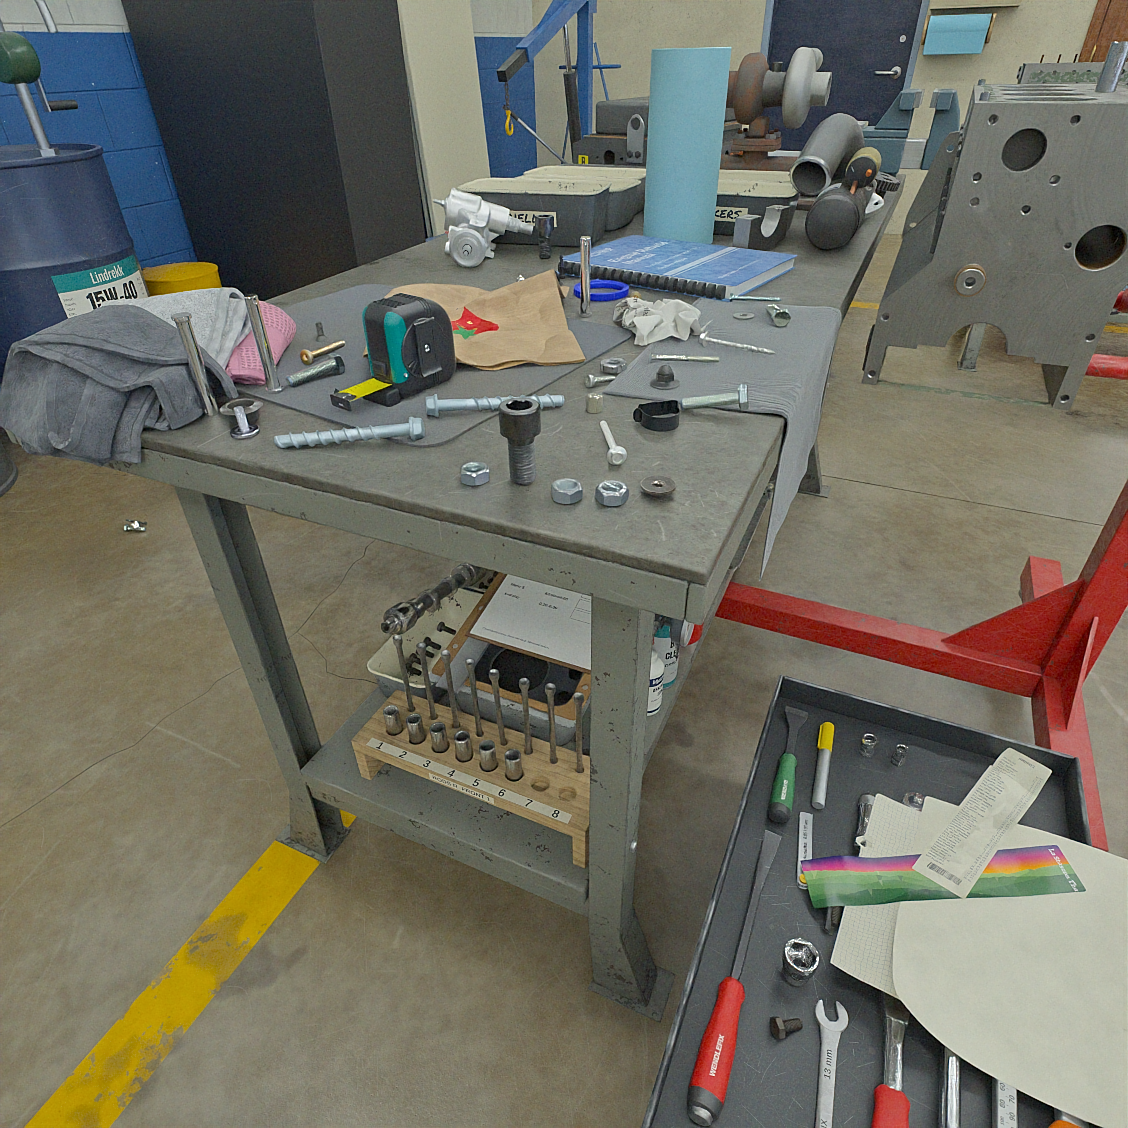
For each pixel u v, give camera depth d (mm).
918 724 995
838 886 812
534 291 854
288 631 1705
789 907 810
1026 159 799
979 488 2187
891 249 4754
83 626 1735
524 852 955
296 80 2637
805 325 827
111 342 619
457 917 1132
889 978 712
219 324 703
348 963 1077
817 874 827
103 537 2059
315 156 2771
